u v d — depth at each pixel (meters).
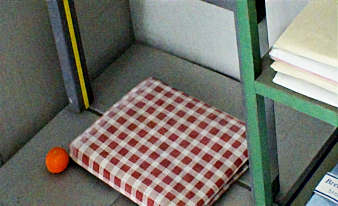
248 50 1.336
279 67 1.330
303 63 1.279
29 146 1.894
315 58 1.260
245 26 1.316
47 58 1.925
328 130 1.754
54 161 1.786
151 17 2.068
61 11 1.822
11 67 1.842
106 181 1.736
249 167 1.604
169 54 2.062
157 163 1.710
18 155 1.877
